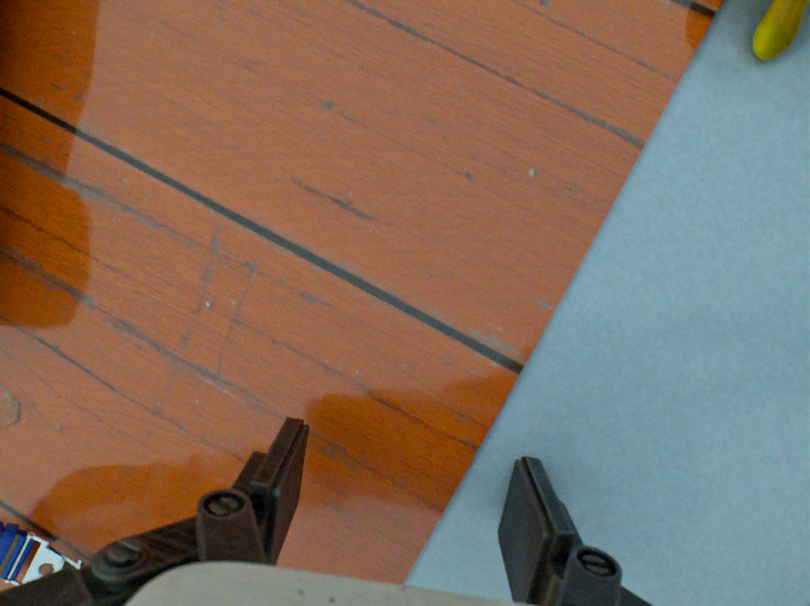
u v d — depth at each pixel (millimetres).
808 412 160
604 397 168
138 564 101
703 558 165
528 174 167
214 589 84
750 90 160
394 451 175
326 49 175
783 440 161
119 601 98
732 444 163
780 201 160
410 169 172
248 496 130
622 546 169
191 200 183
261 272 180
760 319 161
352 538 178
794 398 161
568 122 165
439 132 171
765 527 163
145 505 188
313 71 176
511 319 169
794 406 161
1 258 193
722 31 161
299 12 176
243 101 179
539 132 167
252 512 116
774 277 161
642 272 166
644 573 168
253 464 144
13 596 92
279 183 178
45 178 190
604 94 164
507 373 170
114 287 187
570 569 115
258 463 145
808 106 158
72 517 192
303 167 177
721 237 162
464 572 176
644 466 167
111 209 187
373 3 173
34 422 193
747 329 162
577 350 169
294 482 148
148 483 187
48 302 191
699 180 163
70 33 187
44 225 191
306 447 163
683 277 164
